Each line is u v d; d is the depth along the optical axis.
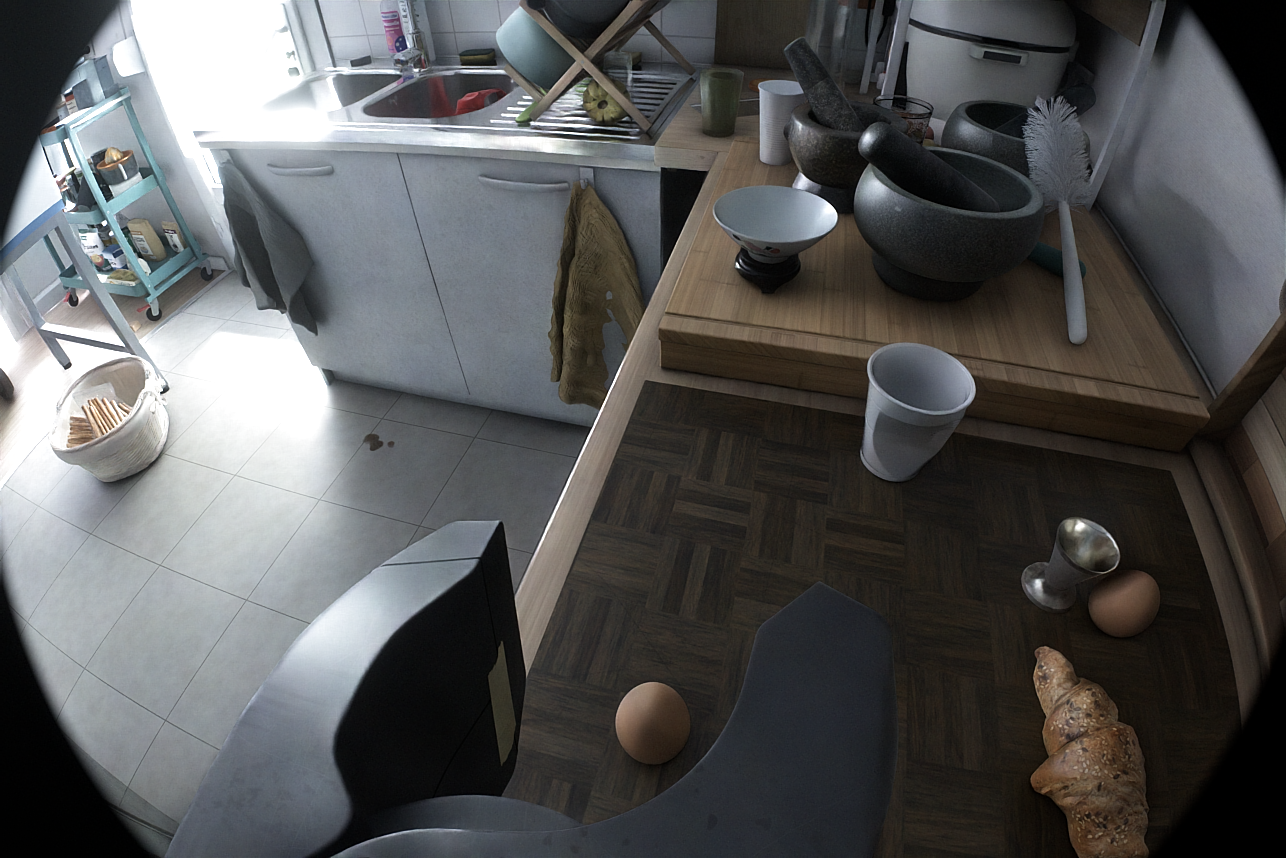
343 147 1.226
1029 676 0.358
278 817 0.065
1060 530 0.376
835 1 1.291
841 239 0.662
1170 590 0.395
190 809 0.064
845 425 0.522
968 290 0.552
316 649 0.091
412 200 1.303
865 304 0.570
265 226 1.401
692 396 0.551
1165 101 0.679
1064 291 0.533
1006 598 0.399
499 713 0.135
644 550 0.433
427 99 1.523
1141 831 0.256
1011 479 0.475
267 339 2.127
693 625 0.391
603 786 0.321
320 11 1.589
